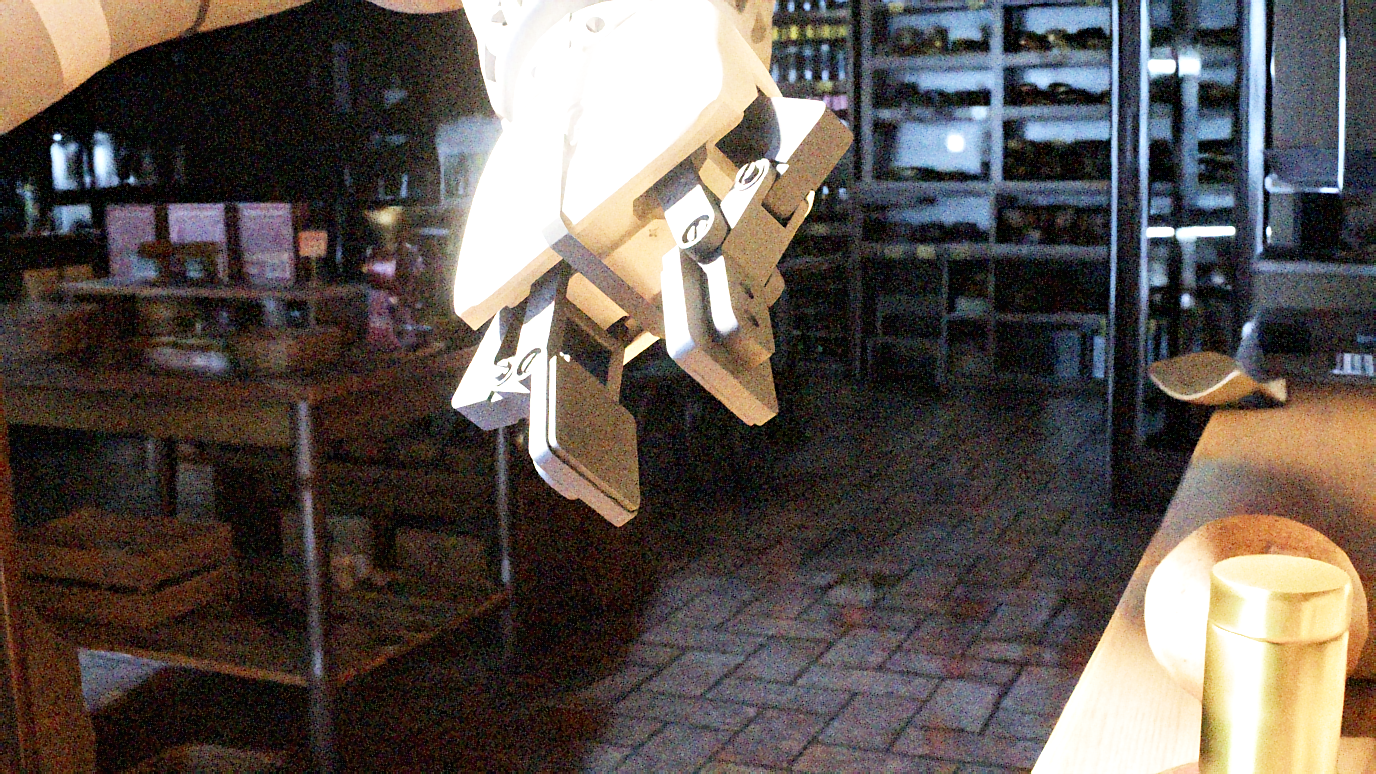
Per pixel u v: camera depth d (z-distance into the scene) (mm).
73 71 788
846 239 8214
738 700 3297
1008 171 7532
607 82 440
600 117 429
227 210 3254
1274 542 711
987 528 4769
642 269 417
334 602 3338
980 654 3564
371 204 11044
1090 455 5881
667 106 399
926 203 7863
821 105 387
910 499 5192
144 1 799
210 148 9924
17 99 770
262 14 892
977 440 6232
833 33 8002
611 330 430
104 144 9006
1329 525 1083
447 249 6224
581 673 3492
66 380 2932
